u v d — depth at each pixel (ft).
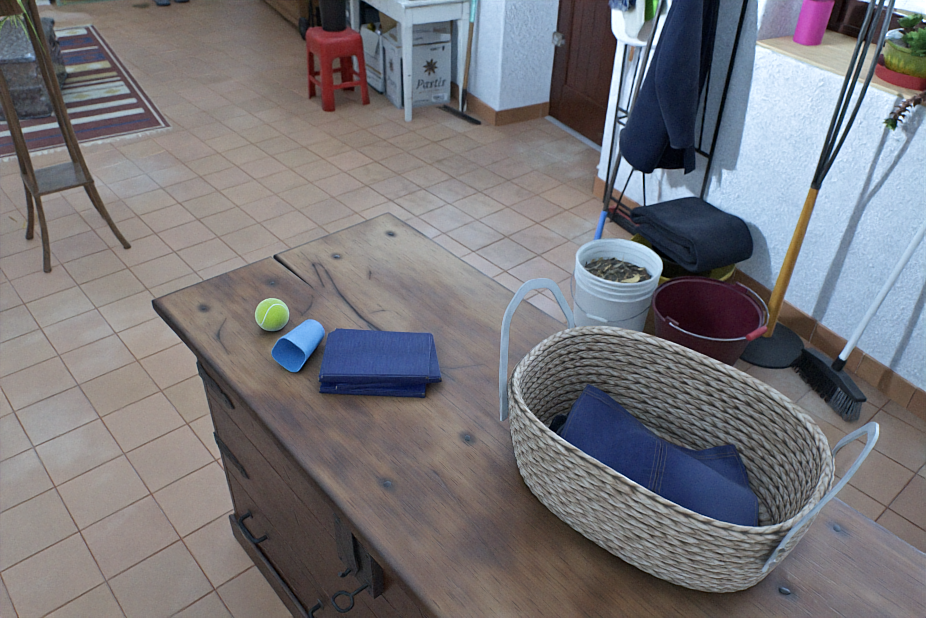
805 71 8.149
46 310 9.215
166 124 13.935
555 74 14.151
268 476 5.104
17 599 6.065
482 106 14.488
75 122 13.908
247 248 10.495
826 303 8.732
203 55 17.243
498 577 3.431
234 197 11.705
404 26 13.299
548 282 3.856
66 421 7.694
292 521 5.070
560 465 3.381
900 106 7.200
